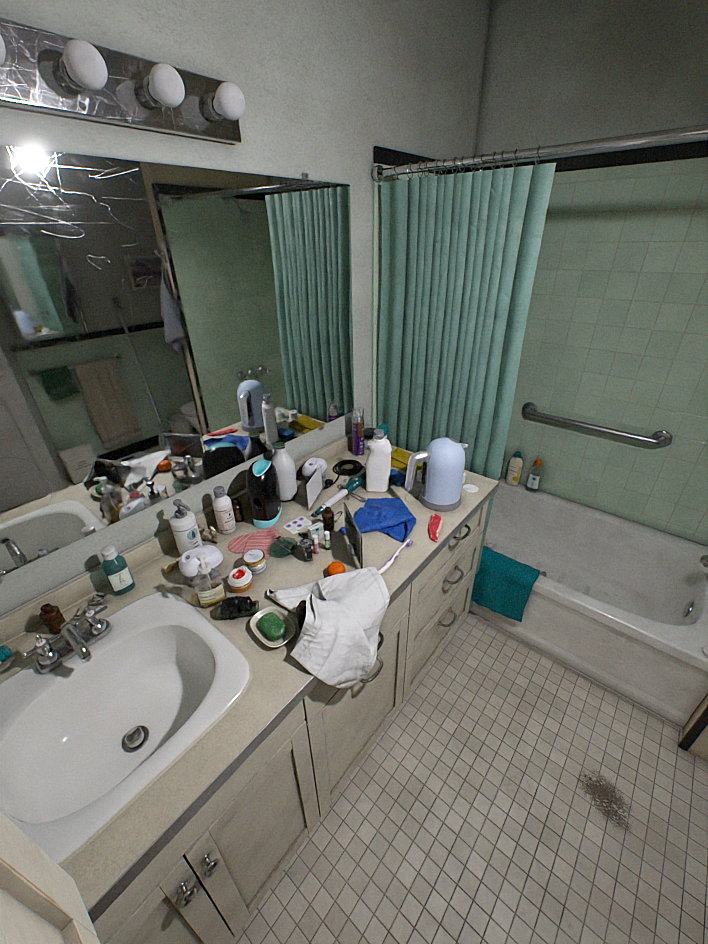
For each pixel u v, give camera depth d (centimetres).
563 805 137.2
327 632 92.0
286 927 114.1
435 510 141.4
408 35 137.1
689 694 150.8
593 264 177.3
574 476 219.9
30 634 99.6
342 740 122.6
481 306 138.1
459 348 148.9
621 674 166.1
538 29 159.3
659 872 122.5
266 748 87.4
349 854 127.3
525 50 164.2
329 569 112.9
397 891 119.9
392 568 117.2
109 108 80.4
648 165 154.1
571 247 179.9
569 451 216.3
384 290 162.3
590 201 169.4
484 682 175.3
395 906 117.3
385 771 146.9
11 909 22.2
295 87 112.1
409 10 134.1
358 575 111.3
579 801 138.1
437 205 134.5
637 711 163.6
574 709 164.7
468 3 154.8
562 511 224.5
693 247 155.1
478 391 151.2
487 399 149.9
